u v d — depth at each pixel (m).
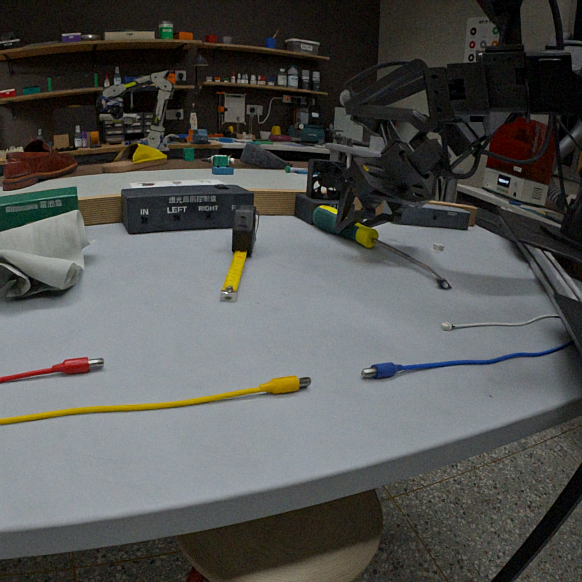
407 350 0.303
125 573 0.994
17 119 2.398
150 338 0.317
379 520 0.553
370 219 0.476
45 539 0.189
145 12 2.144
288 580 0.489
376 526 0.545
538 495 1.085
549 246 0.515
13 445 0.225
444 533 1.025
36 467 0.212
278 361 0.290
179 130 2.672
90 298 0.378
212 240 0.516
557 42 0.196
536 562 0.892
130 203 0.518
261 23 2.291
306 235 0.548
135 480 0.206
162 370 0.282
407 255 0.459
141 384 0.270
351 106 0.281
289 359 0.292
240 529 0.557
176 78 2.447
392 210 0.489
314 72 2.452
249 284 0.400
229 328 0.328
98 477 0.207
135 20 2.167
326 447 0.221
